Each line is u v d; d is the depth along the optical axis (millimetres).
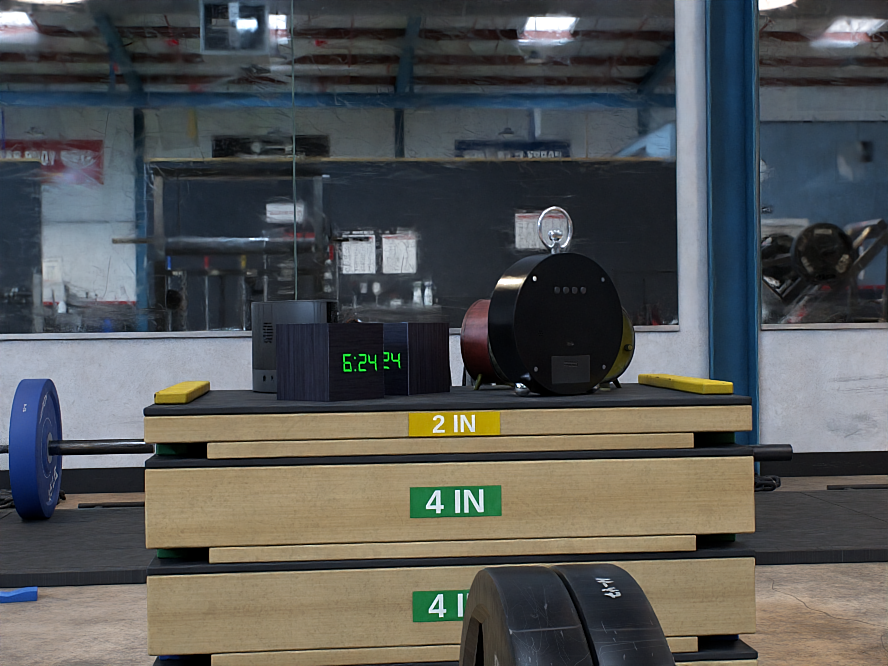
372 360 1426
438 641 1347
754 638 2775
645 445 1367
